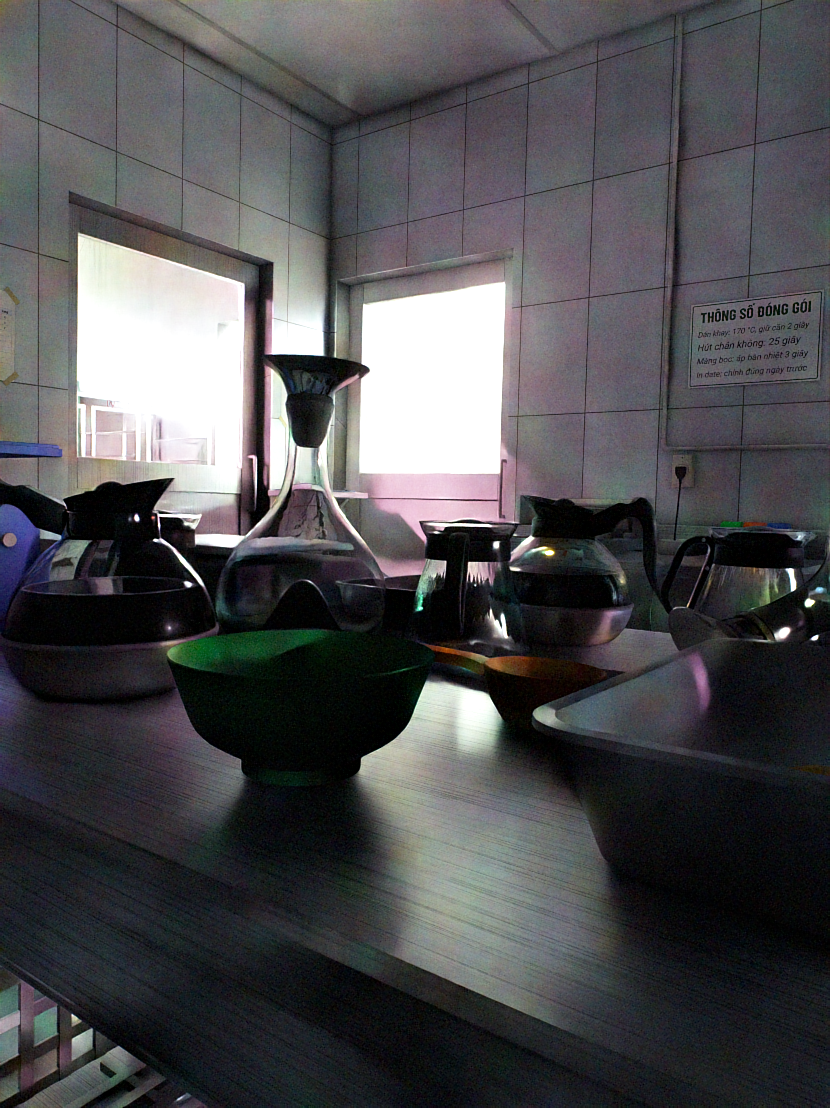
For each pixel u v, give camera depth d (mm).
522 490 3415
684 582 3029
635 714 411
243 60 3379
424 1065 260
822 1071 223
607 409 3187
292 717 399
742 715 536
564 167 3265
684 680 476
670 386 3040
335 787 435
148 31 3124
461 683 698
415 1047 262
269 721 400
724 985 262
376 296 3957
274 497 3781
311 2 2975
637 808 316
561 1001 251
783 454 2818
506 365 3548
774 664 541
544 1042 237
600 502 3039
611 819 325
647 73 3059
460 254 3562
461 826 386
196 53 3307
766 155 2824
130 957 470
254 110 3567
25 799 409
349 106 3748
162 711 581
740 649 551
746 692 542
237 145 3501
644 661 821
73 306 3033
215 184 3417
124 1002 474
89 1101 992
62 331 2906
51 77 2827
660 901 317
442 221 3613
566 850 362
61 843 381
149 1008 460
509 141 3407
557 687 539
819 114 2724
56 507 639
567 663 603
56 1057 1086
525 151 3365
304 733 403
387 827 383
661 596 866
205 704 412
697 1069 222
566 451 3293
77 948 502
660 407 3064
